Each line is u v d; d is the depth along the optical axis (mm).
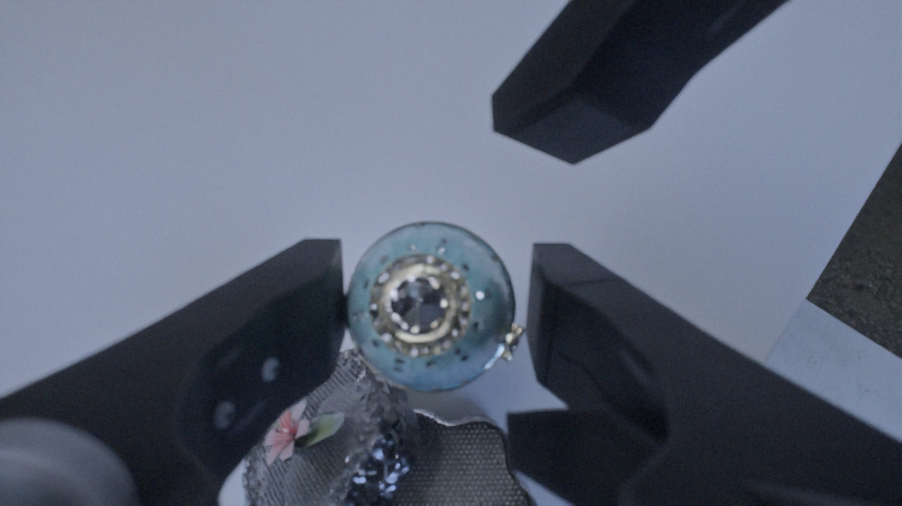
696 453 65
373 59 257
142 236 233
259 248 230
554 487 81
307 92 252
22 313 224
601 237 229
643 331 91
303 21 264
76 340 220
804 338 444
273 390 103
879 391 431
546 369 114
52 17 267
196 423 78
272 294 100
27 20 267
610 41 91
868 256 950
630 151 240
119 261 229
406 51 258
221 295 99
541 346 115
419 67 255
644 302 100
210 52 259
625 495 59
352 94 251
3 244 233
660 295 221
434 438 206
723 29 95
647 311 97
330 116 248
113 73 257
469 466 204
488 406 210
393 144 243
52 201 238
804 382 433
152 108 251
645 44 94
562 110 101
